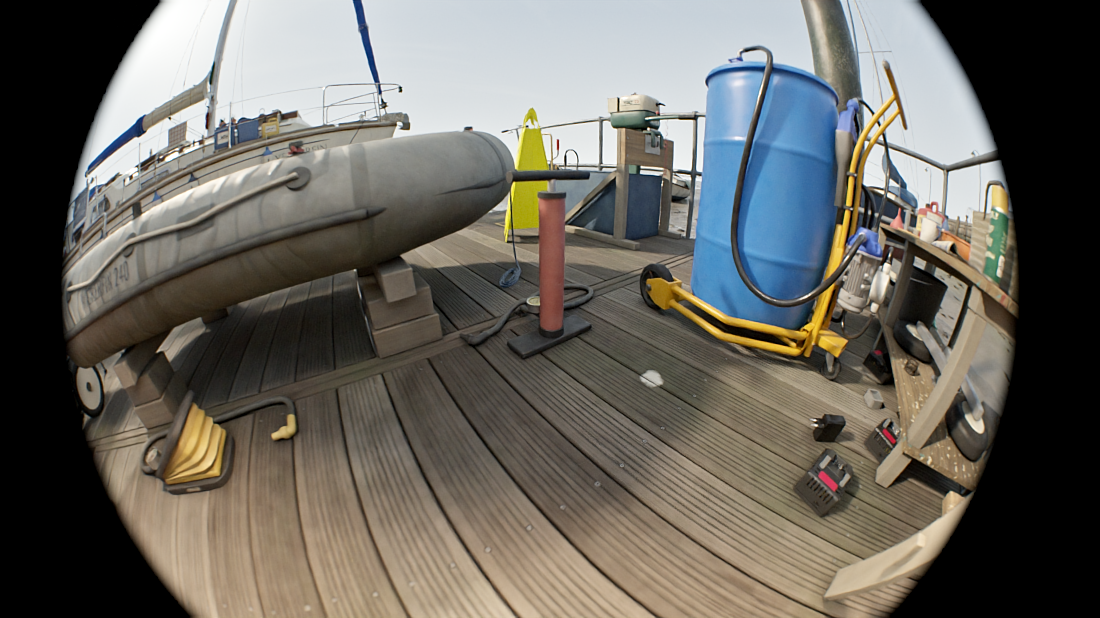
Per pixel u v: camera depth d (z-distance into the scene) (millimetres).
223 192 379
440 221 798
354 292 1301
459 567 311
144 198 859
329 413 590
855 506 234
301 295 1273
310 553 256
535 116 1772
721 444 514
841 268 457
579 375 775
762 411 575
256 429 473
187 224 305
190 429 262
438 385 731
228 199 385
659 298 1042
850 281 515
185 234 309
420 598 246
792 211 586
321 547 277
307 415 567
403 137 714
